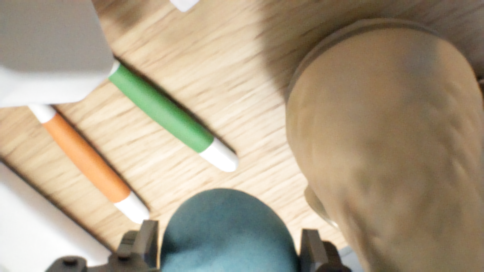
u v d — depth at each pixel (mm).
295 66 350
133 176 394
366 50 291
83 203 406
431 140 257
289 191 405
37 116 355
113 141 377
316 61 306
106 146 379
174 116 355
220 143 373
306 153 299
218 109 365
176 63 346
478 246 230
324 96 292
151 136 376
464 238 231
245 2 326
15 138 373
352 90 282
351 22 334
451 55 297
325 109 289
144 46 339
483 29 338
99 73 283
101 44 291
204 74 351
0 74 245
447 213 237
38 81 258
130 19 329
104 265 233
